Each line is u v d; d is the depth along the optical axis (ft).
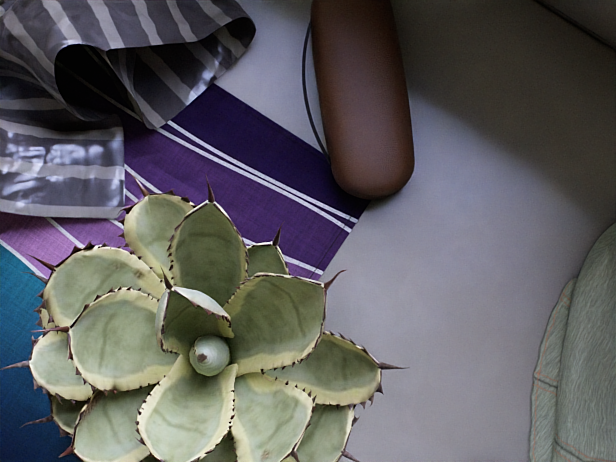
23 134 2.367
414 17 2.480
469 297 2.411
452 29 2.477
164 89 2.459
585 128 2.450
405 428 2.381
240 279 1.883
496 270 2.417
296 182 2.439
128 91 2.384
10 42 2.231
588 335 2.315
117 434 1.867
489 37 2.474
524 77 2.463
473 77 2.464
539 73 2.464
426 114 2.456
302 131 2.454
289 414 1.805
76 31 2.137
